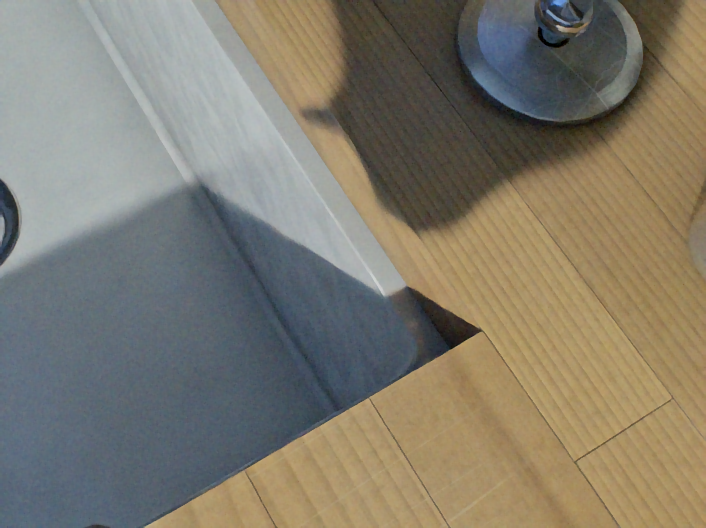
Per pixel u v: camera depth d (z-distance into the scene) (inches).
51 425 19.97
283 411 20.38
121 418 20.11
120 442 19.89
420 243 11.03
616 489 9.84
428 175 11.34
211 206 22.23
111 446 19.85
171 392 20.42
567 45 11.89
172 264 21.72
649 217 11.26
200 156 20.38
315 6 12.35
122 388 20.40
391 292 12.39
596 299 10.76
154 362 20.69
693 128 11.85
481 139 11.60
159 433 20.02
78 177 22.55
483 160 11.47
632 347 10.53
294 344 20.89
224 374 20.66
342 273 13.88
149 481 19.58
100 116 23.32
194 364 20.72
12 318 20.94
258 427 20.20
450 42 12.22
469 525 9.59
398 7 12.42
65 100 23.46
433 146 11.52
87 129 23.14
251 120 14.41
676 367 10.46
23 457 19.65
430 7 12.45
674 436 10.12
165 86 20.10
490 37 11.93
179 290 21.45
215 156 18.73
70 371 20.49
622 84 11.80
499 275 10.82
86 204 22.26
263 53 13.20
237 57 13.87
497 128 11.69
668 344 10.57
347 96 11.77
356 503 9.63
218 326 21.13
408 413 10.06
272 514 9.53
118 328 20.98
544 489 9.79
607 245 11.07
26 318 20.96
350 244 12.69
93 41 24.28
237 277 21.67
